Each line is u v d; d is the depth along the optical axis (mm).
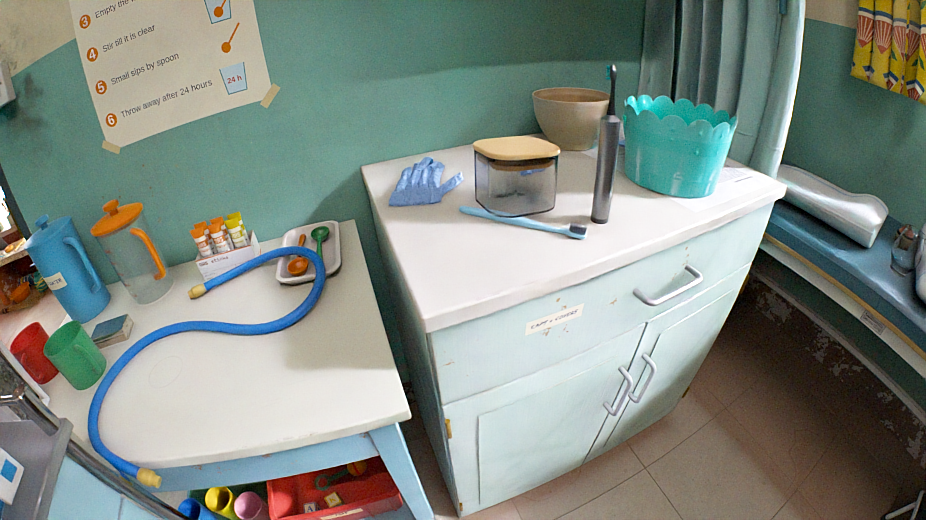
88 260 477
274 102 598
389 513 699
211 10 477
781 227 643
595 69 762
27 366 341
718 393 980
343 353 441
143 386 390
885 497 370
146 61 474
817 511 497
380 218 513
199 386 397
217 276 582
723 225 473
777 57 450
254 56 545
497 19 644
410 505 569
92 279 520
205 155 598
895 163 544
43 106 415
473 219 480
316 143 662
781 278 1112
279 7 518
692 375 791
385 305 908
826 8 615
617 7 695
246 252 610
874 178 638
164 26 458
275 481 664
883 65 453
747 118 563
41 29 346
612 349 521
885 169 588
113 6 399
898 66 403
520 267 382
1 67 317
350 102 645
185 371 418
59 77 409
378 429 402
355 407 371
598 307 445
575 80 762
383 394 384
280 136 632
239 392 390
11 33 312
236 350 453
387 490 747
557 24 682
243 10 498
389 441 424
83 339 379
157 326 500
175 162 581
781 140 497
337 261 587
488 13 633
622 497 781
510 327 403
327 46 580
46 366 371
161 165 573
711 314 619
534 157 419
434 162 632
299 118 628
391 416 363
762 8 437
